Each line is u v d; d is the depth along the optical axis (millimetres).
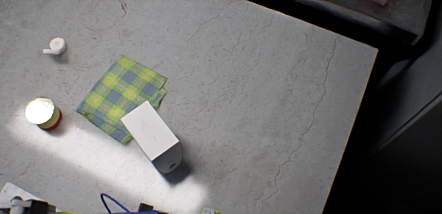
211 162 875
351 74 954
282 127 904
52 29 1025
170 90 947
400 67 1242
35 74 973
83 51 996
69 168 875
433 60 909
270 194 844
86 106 921
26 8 1055
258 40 997
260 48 988
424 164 1033
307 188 848
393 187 1274
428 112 819
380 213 1624
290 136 895
